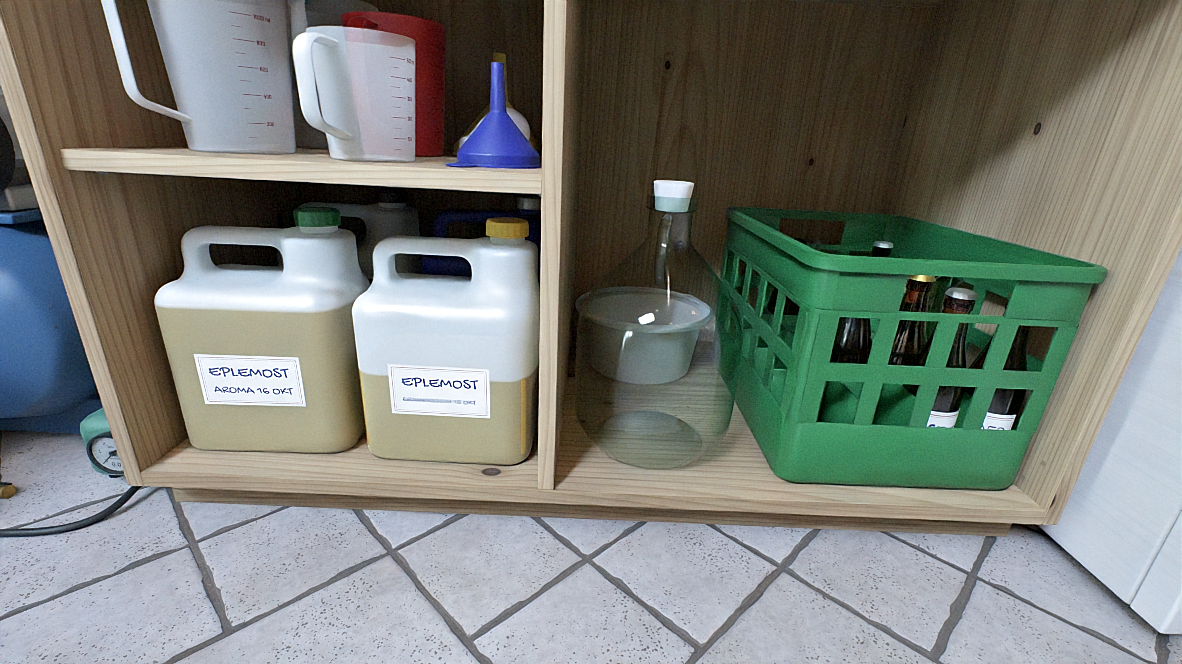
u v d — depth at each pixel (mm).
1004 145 686
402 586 554
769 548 633
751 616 541
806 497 601
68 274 503
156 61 578
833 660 499
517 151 536
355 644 489
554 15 426
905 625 540
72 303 513
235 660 469
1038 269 520
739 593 567
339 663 471
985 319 544
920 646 518
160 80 584
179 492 652
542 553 607
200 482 587
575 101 674
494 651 490
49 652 467
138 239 566
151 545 589
